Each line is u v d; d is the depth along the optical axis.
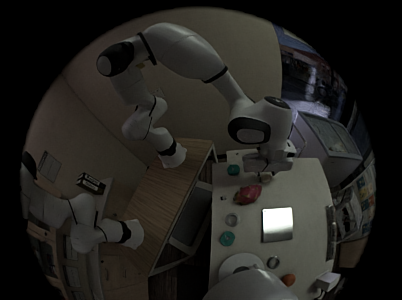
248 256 0.345
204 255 1.184
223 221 0.452
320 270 0.167
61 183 0.513
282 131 0.193
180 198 0.562
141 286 0.939
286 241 0.326
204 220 1.233
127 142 1.392
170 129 1.226
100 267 0.548
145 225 0.554
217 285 0.152
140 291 0.881
